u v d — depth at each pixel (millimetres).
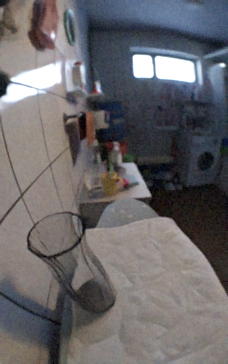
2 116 162
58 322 205
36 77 253
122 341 129
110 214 465
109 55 1636
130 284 243
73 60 606
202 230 1339
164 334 131
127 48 1586
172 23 1083
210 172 2020
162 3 661
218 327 103
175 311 170
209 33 1051
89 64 1416
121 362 87
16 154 208
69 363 77
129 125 2089
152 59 1758
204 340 92
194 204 1777
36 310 157
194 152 1893
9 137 186
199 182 2128
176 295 202
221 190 1986
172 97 1847
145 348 111
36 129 283
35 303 165
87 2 680
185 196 1977
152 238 353
